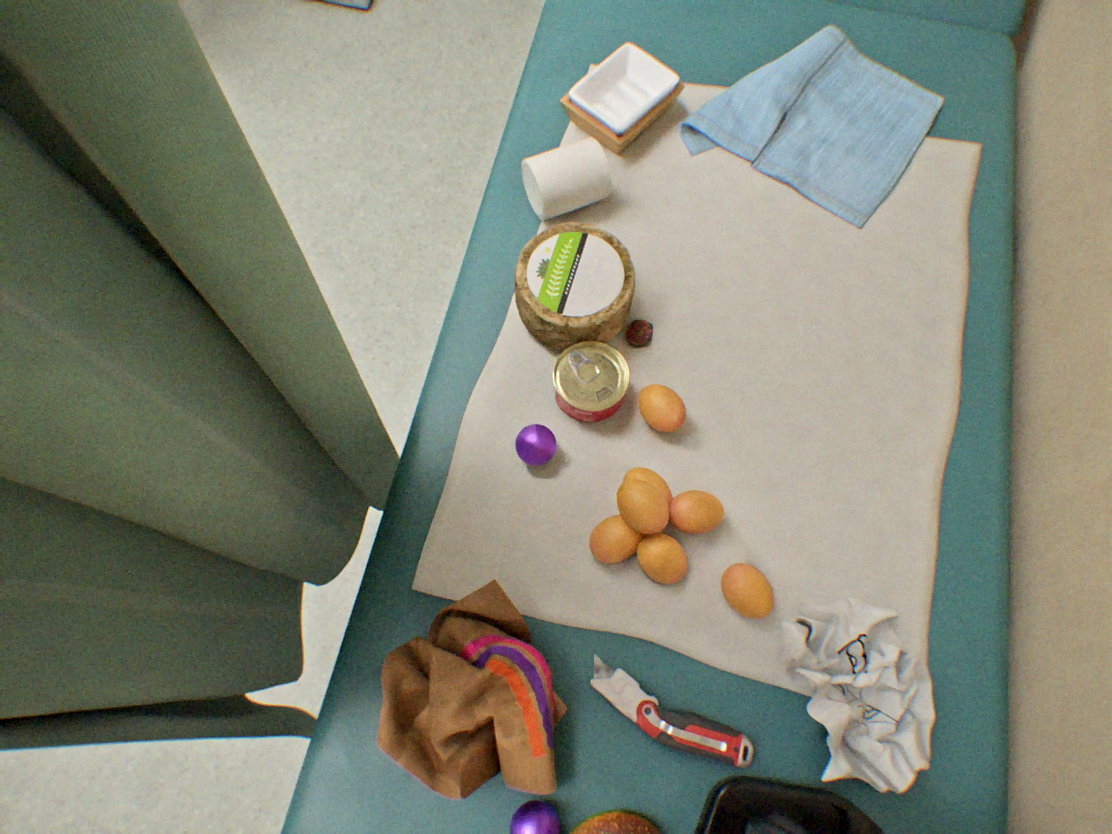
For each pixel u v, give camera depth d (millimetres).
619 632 698
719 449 764
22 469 410
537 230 856
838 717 621
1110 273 748
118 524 619
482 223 863
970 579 723
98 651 558
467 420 770
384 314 1581
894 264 845
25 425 377
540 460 727
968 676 692
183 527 596
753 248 850
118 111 354
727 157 895
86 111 349
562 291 745
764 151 892
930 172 891
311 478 858
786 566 723
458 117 1769
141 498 513
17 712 437
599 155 807
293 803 655
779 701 680
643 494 665
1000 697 689
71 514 560
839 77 930
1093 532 689
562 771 657
